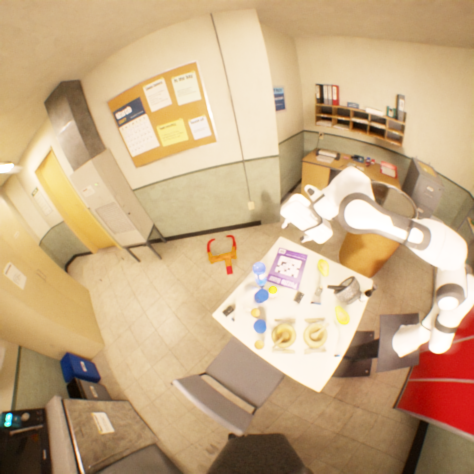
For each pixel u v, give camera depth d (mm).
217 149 1538
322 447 377
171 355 1283
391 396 485
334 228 2038
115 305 1761
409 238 236
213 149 1534
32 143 826
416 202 1165
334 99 1429
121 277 2100
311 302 791
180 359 1250
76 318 1189
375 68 842
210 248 2200
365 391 667
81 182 1208
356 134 1732
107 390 879
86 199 1365
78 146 983
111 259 2426
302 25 727
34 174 1148
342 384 816
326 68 1304
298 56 1380
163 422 717
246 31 691
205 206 2047
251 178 1804
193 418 789
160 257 2200
